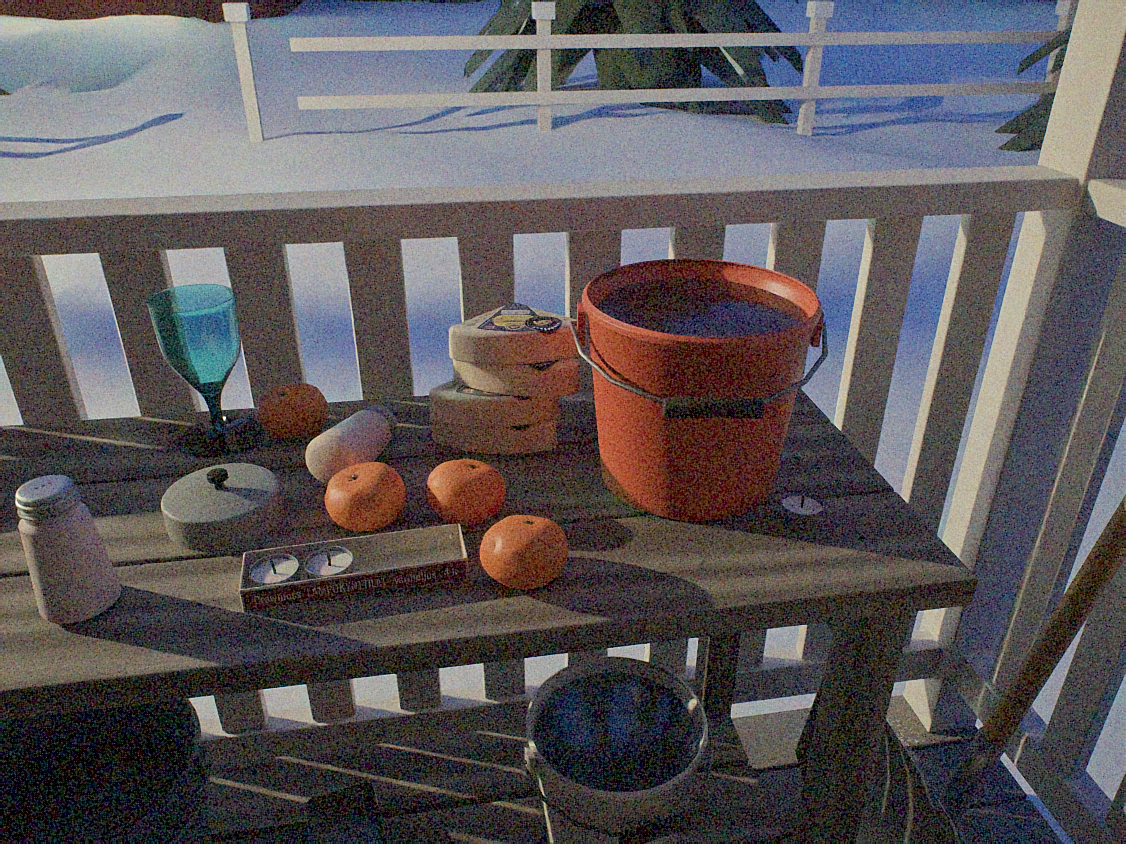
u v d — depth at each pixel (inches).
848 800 33.40
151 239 35.68
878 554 29.13
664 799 36.82
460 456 34.70
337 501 29.27
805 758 51.33
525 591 27.36
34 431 36.36
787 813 53.37
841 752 31.98
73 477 33.19
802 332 27.69
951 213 41.34
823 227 41.62
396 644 25.25
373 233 37.11
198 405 40.99
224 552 29.13
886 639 29.57
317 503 31.69
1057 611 38.24
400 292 39.56
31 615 26.28
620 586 27.60
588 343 42.37
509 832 42.38
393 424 35.04
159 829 33.34
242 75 249.52
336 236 36.90
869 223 42.63
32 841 35.24
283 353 39.96
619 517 31.20
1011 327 47.28
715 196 38.94
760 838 42.15
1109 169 41.34
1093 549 36.96
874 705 31.06
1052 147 43.20
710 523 30.68
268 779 45.04
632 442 29.89
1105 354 42.56
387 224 37.03
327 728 50.60
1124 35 38.44
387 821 42.89
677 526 30.51
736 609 26.78
